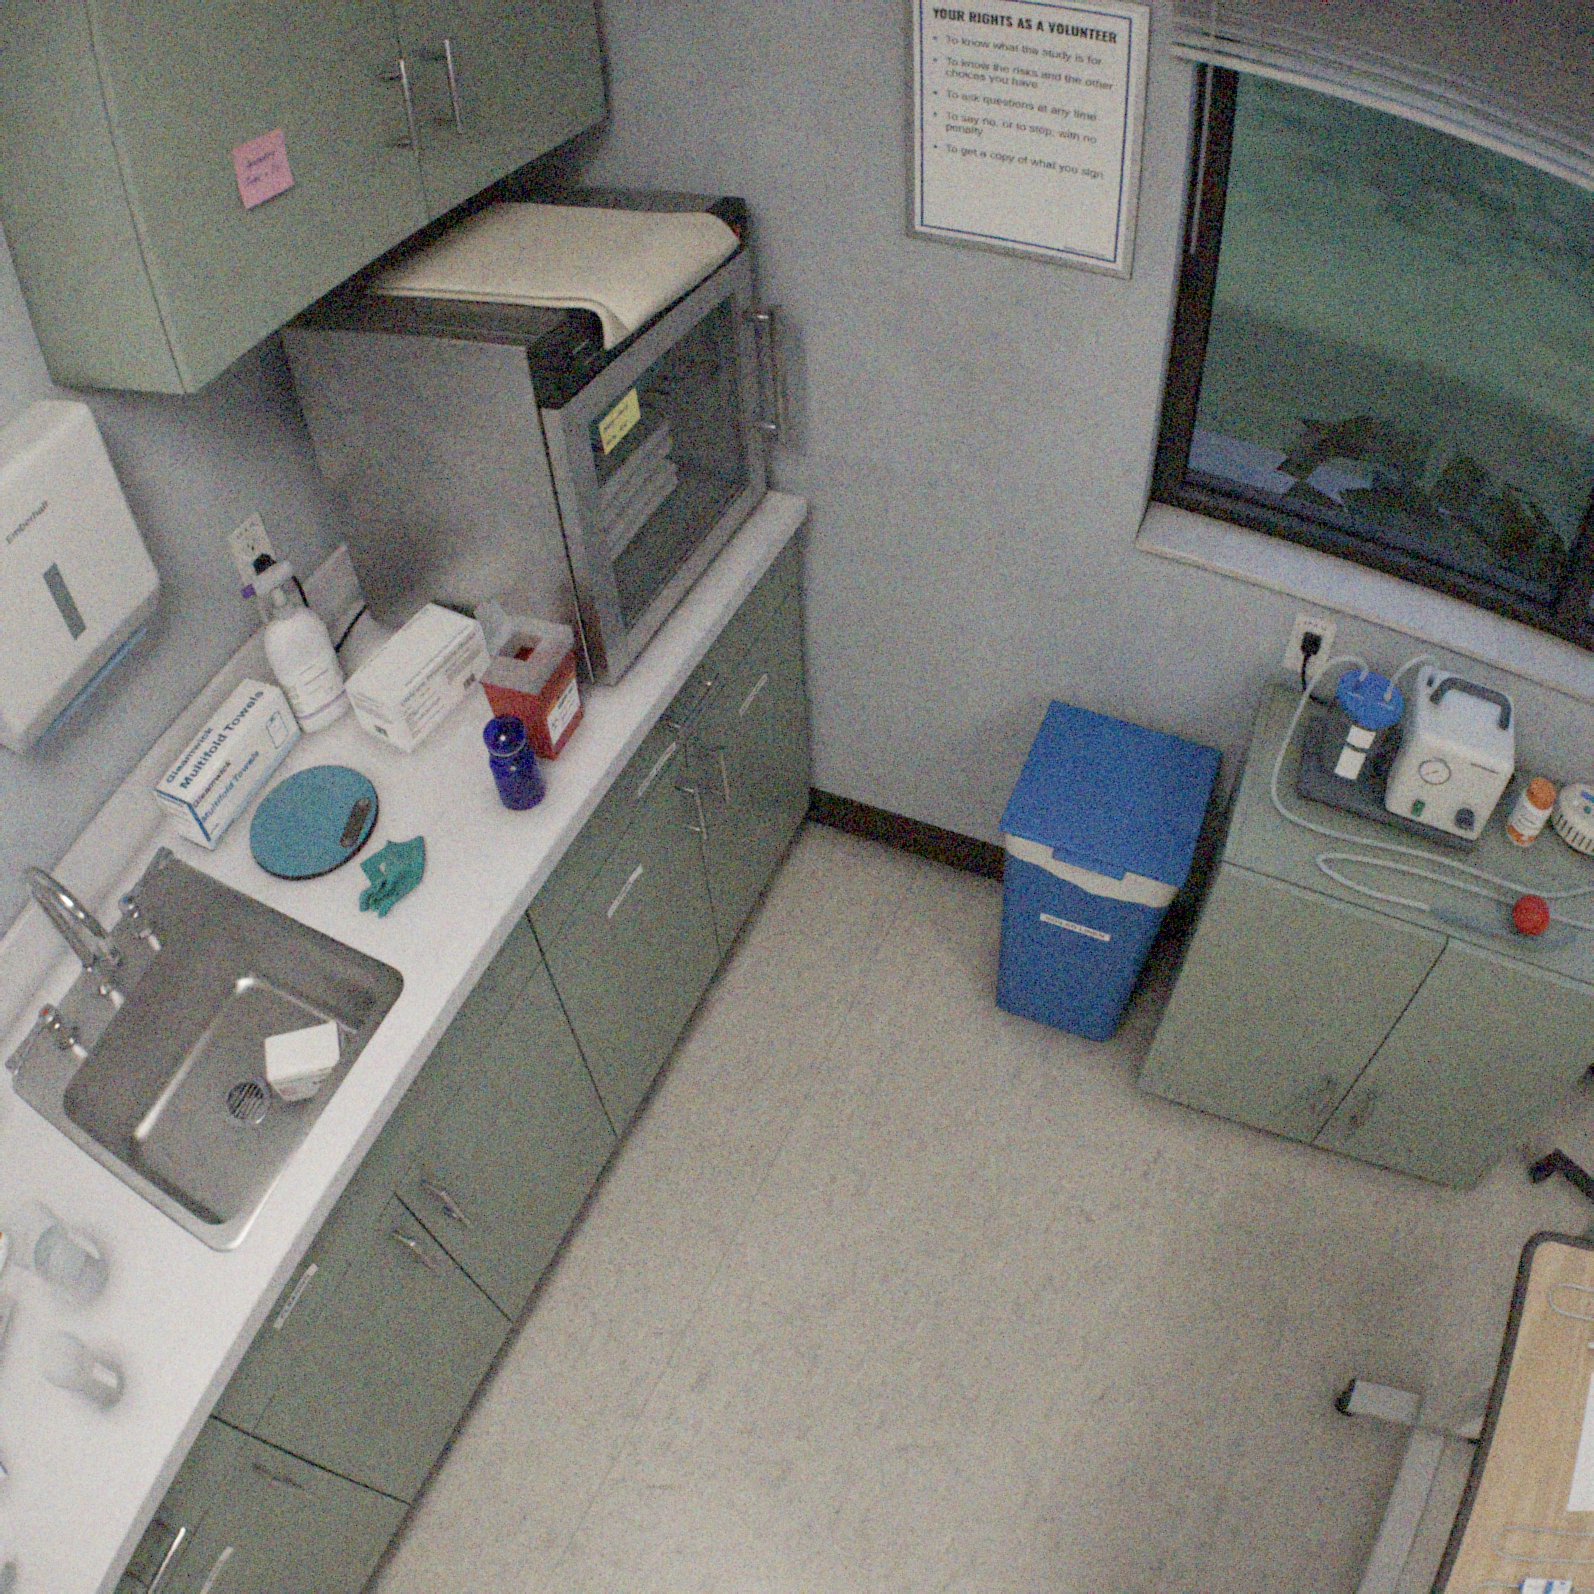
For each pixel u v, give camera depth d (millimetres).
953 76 1350
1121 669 2040
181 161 915
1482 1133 1829
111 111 805
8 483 1051
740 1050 2368
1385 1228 2029
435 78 1196
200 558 1545
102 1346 1093
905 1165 2198
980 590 2048
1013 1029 2371
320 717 1676
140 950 1449
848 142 1504
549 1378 1944
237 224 1030
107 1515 954
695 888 2133
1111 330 1572
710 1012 2425
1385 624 1693
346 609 1865
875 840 2679
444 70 1202
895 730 2407
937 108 1398
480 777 1620
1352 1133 1918
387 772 1635
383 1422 1541
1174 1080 2107
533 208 1558
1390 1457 1728
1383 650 1753
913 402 1815
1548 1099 1684
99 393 1253
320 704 1663
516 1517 1769
